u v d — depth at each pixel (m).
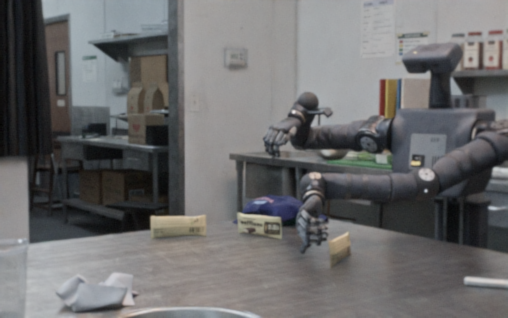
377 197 2.054
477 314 1.409
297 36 5.401
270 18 5.251
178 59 4.826
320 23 5.203
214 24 4.976
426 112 2.368
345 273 1.725
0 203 4.213
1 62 4.092
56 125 9.120
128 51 7.471
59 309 1.432
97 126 7.437
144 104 7.039
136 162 6.196
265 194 4.640
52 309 1.432
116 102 7.736
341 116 5.081
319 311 1.420
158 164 6.076
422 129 2.373
